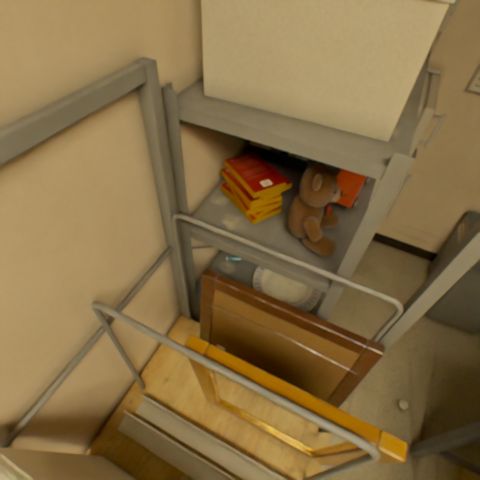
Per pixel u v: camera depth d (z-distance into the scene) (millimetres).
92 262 644
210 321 984
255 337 930
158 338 563
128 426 952
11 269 478
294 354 892
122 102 560
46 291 558
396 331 705
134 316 894
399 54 492
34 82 409
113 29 488
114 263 715
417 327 2320
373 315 2373
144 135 648
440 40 1752
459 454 1790
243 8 540
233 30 571
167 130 706
